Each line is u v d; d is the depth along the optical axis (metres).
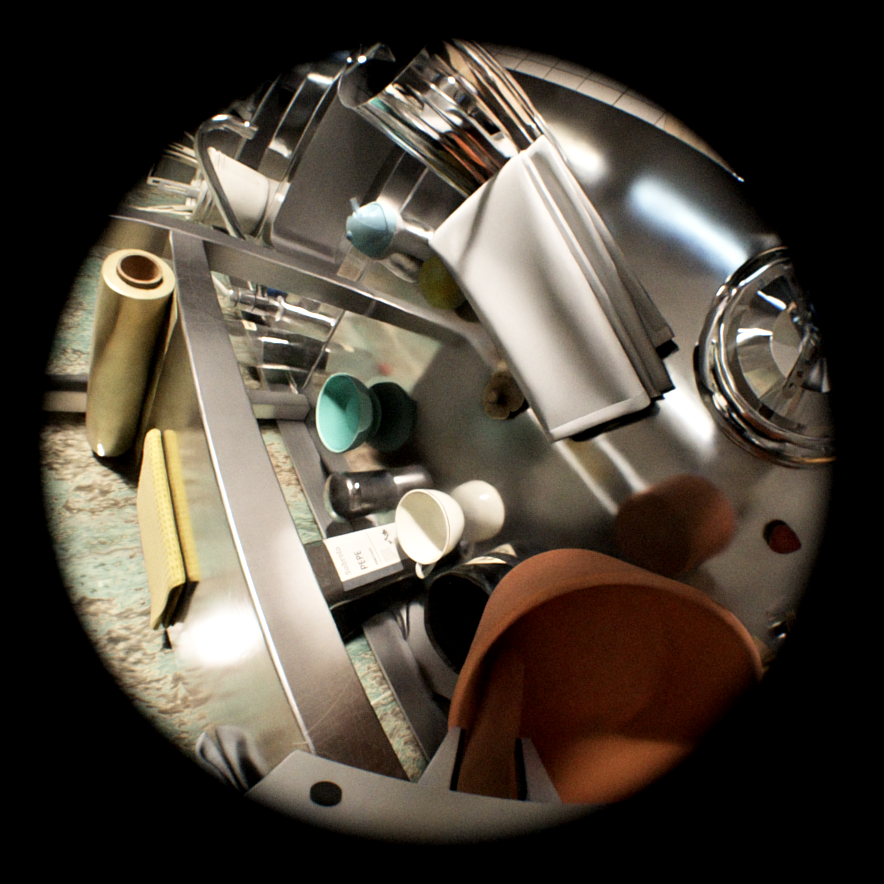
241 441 0.232
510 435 0.420
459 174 0.332
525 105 0.291
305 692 0.156
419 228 0.458
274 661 0.158
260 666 0.169
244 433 0.238
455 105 0.218
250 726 0.188
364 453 0.603
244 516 0.199
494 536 0.435
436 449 0.496
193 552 0.246
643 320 0.288
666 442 0.313
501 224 0.283
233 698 0.205
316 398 0.703
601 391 0.299
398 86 0.226
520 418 0.411
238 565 0.182
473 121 0.230
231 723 0.215
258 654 0.169
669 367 0.310
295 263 0.485
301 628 0.176
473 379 0.454
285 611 0.177
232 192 0.817
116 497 0.425
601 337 0.279
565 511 0.377
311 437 0.716
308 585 0.195
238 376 0.271
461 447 0.467
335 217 0.948
